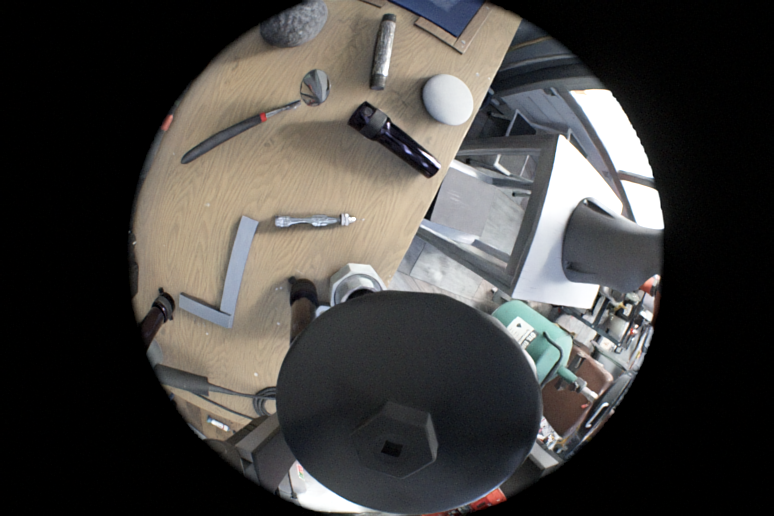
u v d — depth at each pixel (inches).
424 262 57.24
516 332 51.66
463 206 44.87
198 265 11.64
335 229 13.73
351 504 96.77
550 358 43.15
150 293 10.61
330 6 9.06
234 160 10.84
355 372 2.34
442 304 2.33
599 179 20.74
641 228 14.21
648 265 13.10
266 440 1.98
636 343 87.97
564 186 18.98
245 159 11.04
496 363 2.12
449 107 12.60
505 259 43.21
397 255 15.32
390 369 2.29
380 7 9.79
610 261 16.56
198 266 11.65
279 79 10.17
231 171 10.96
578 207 19.87
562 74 25.21
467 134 51.17
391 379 2.27
